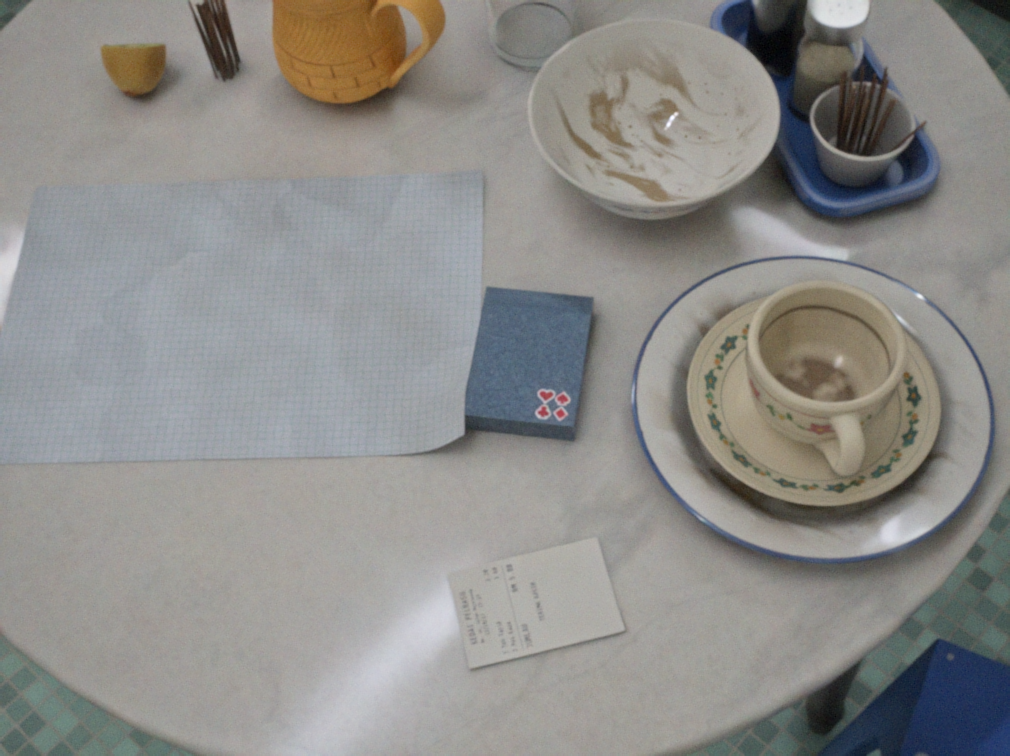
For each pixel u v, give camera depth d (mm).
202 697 707
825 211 842
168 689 710
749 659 707
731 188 811
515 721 694
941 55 927
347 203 875
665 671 705
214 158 900
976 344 804
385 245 856
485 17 961
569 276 840
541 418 767
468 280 840
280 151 902
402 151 898
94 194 887
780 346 765
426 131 906
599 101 877
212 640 723
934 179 846
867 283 805
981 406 758
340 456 778
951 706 984
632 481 764
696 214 862
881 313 723
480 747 688
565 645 713
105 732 1467
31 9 981
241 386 805
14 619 733
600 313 825
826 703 1345
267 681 710
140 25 968
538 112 831
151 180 892
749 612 721
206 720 700
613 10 960
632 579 733
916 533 718
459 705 700
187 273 850
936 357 779
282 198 879
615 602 725
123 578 744
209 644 722
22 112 928
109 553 752
